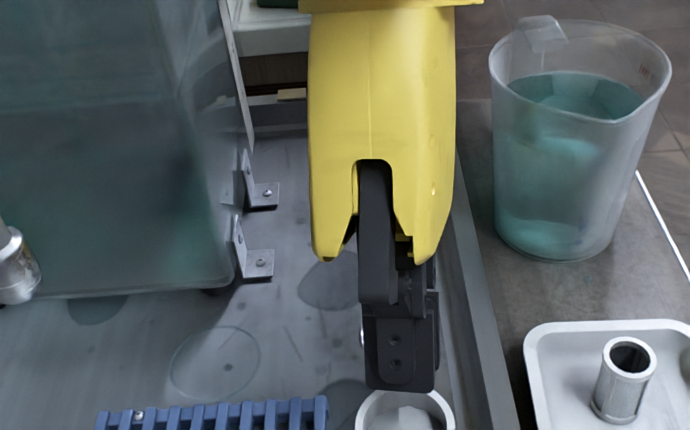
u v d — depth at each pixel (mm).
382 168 268
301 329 415
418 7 256
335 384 386
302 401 366
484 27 2268
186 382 394
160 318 430
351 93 255
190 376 397
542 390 350
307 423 370
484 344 366
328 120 260
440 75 267
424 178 260
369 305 308
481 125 550
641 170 1707
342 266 450
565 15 2285
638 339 377
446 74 276
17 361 414
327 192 267
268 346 408
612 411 350
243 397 384
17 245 188
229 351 408
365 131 257
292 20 573
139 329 425
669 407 359
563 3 2344
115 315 434
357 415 347
